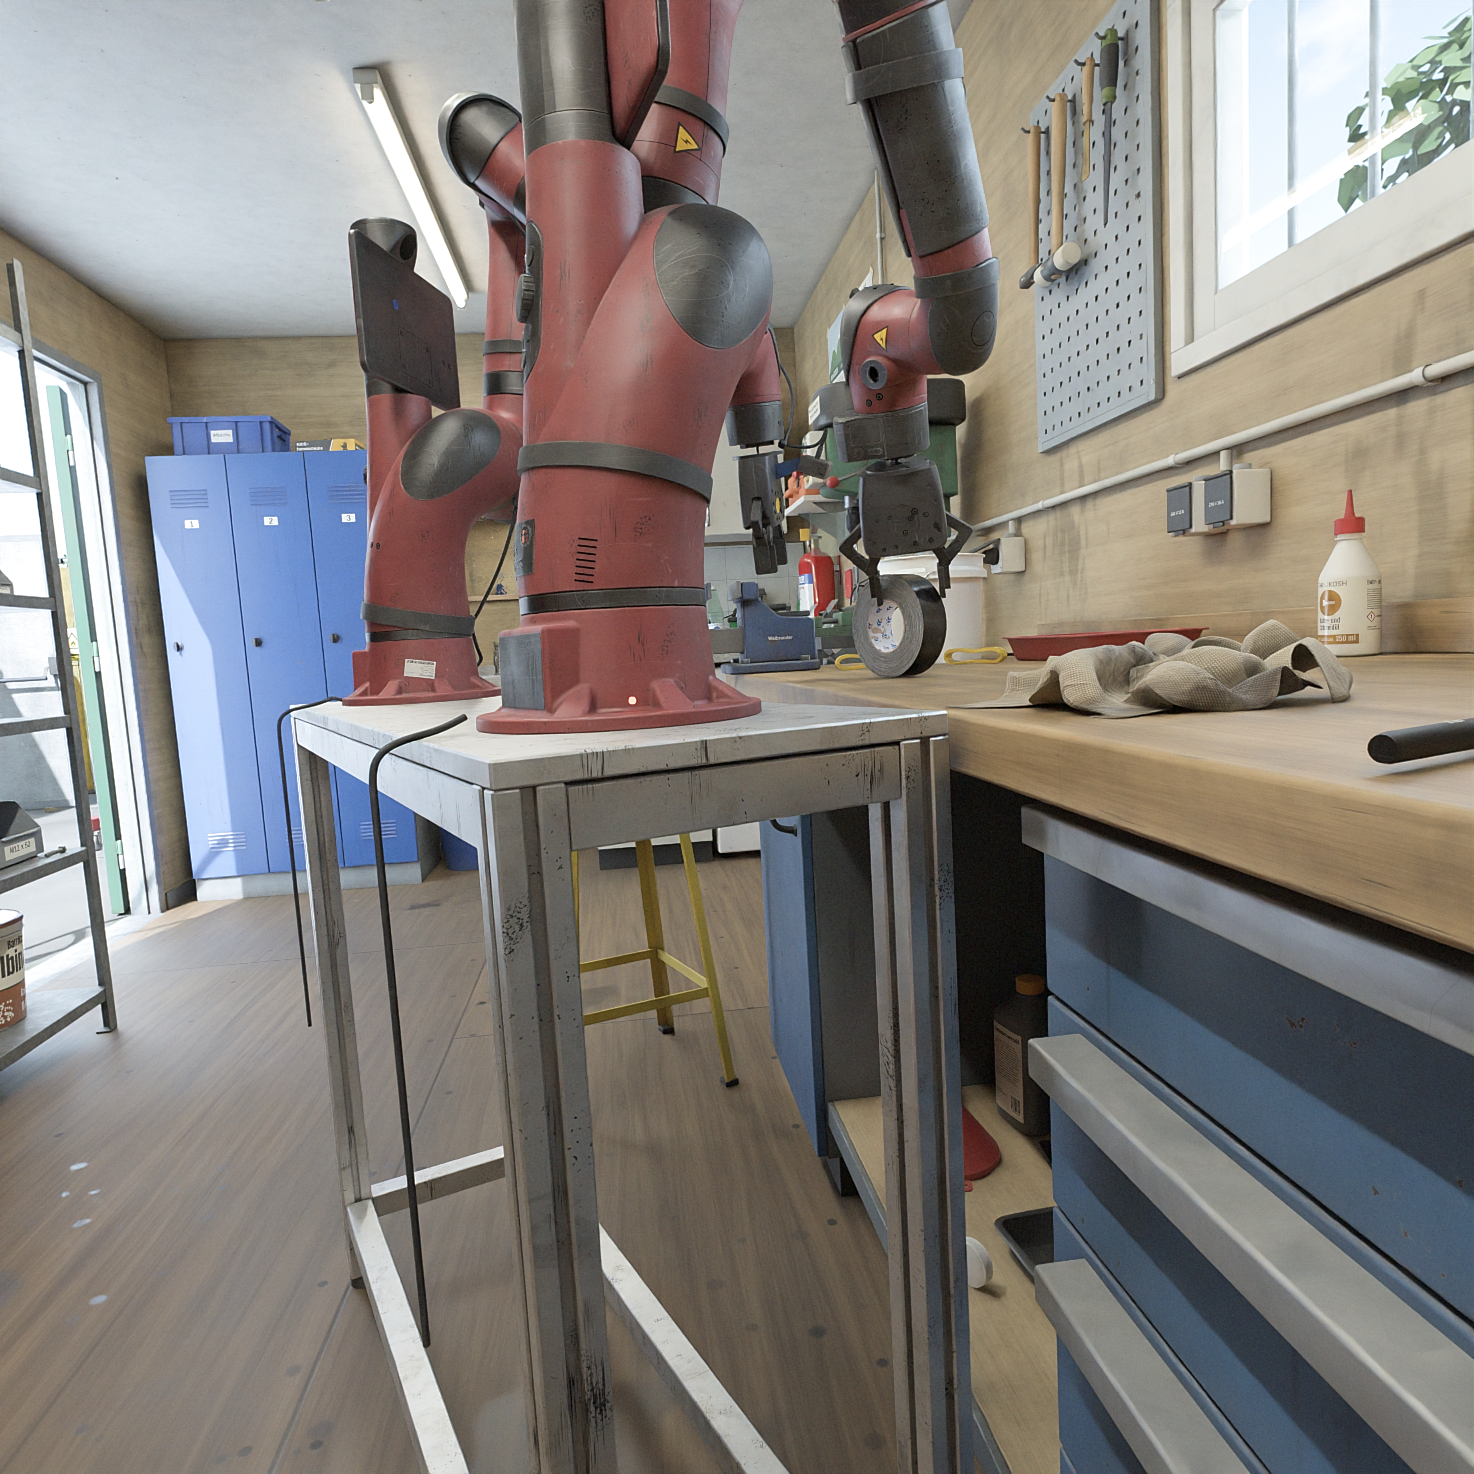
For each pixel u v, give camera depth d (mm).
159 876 3927
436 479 1221
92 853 2603
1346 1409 399
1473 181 1046
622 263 672
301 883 4130
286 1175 1836
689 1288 1447
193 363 4336
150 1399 1287
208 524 3932
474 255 3609
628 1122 1967
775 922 1929
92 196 3006
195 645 3968
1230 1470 471
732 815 573
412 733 718
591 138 660
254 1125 2046
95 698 3819
